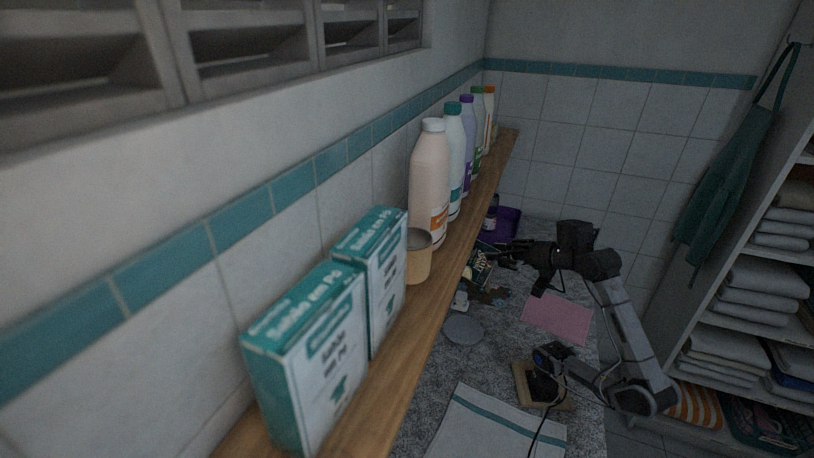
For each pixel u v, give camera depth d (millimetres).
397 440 921
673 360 1680
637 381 726
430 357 1141
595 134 1642
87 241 288
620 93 1533
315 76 553
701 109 1460
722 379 1577
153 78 348
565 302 1367
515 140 1617
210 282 406
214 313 421
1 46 251
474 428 947
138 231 325
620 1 1397
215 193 397
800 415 1751
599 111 1593
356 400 530
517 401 1020
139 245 329
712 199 1461
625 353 739
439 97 1096
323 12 561
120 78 364
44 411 278
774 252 1261
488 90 1311
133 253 325
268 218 473
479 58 1586
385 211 597
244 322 474
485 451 899
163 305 356
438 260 827
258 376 387
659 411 694
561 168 1767
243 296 462
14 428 262
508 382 1071
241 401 502
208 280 403
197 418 430
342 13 609
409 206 807
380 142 762
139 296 328
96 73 352
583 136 1664
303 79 529
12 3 2244
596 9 1435
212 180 389
